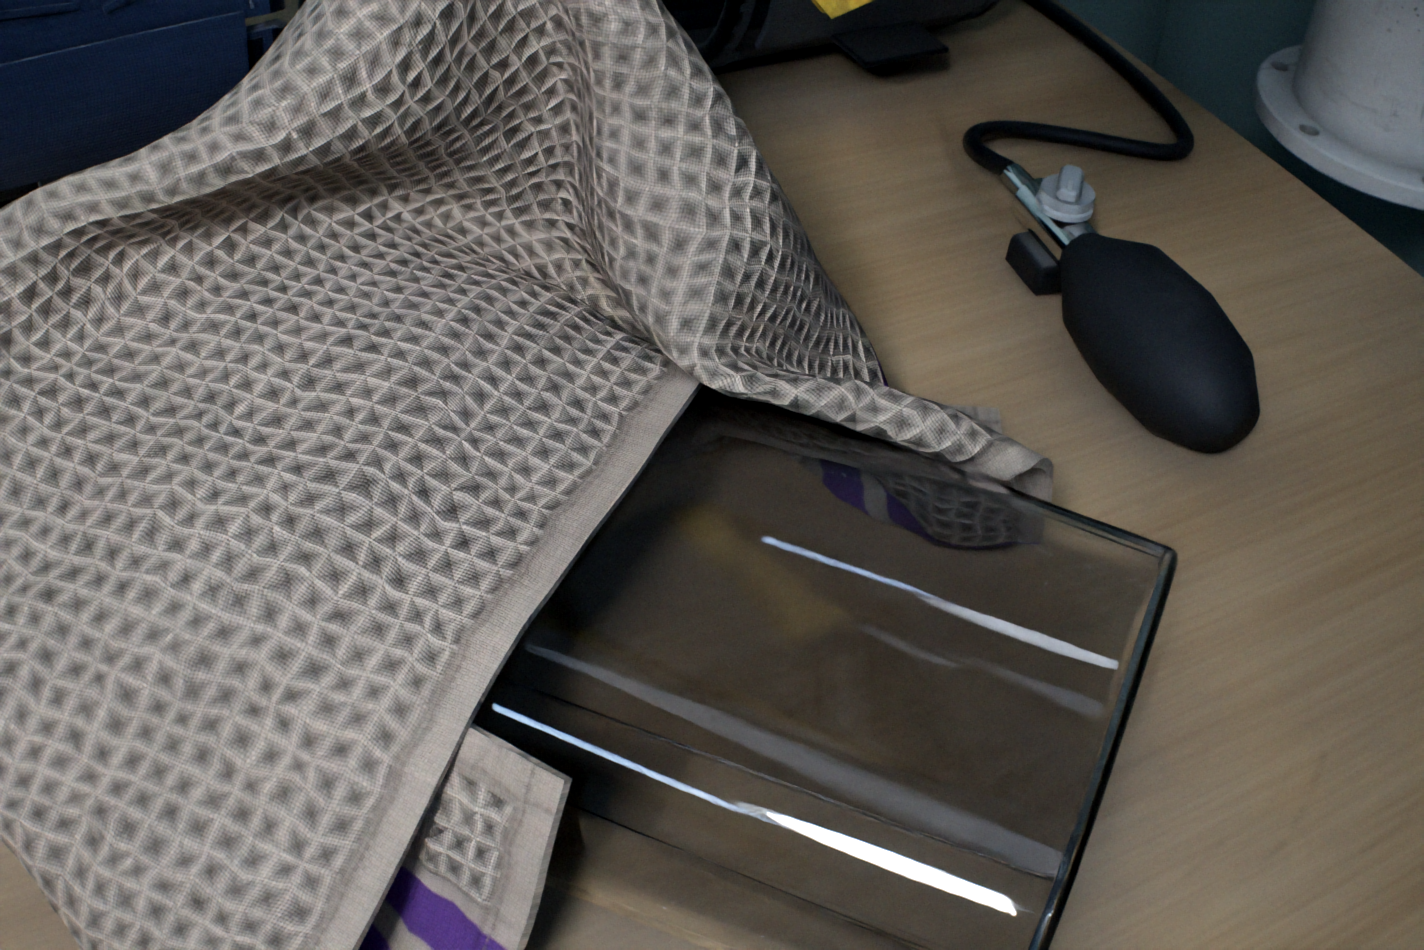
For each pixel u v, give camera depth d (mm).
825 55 735
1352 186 705
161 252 431
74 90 539
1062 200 599
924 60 741
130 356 418
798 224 462
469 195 478
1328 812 461
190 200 407
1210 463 564
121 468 394
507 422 418
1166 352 545
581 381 436
